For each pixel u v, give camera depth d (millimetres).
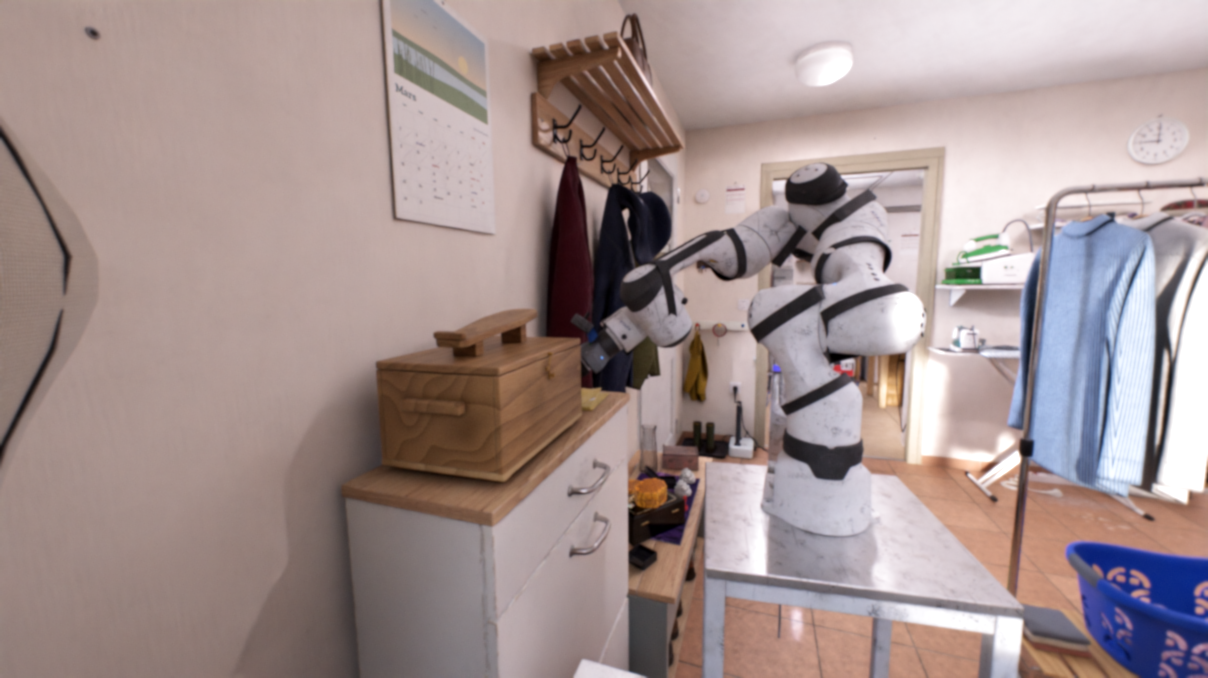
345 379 676
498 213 1053
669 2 1847
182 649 492
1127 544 2204
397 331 770
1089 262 1301
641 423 2348
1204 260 1100
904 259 5744
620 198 1630
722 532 712
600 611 995
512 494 613
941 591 572
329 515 657
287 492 597
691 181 3475
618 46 1128
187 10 480
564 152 1250
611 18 1766
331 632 666
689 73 2487
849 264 720
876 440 3646
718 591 626
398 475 677
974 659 1554
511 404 641
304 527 621
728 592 625
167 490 475
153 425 463
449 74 867
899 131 2992
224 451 525
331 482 659
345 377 676
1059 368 1418
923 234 3010
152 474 463
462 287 934
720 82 2606
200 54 492
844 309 658
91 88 413
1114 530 2325
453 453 645
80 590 416
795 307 706
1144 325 1127
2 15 364
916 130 2960
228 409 528
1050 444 1441
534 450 716
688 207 3505
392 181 750
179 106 476
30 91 379
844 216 805
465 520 579
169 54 466
